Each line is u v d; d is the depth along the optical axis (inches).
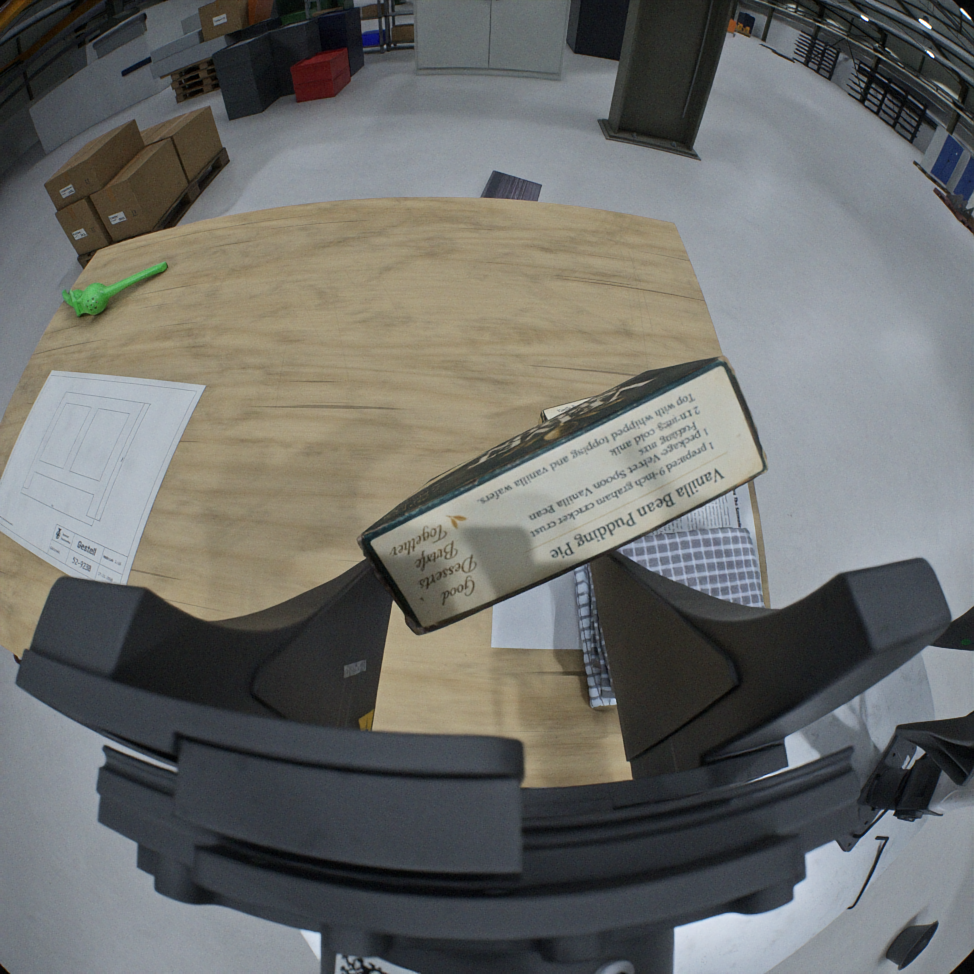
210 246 25.97
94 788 39.64
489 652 16.35
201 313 23.12
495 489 4.61
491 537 4.74
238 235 26.31
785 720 1.98
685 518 18.62
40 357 22.44
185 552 17.40
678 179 99.71
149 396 20.64
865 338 79.32
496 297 23.42
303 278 24.06
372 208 27.05
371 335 22.17
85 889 29.47
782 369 72.35
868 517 60.66
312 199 89.75
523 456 4.52
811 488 62.54
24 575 16.13
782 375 71.74
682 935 12.17
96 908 28.03
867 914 28.45
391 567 4.99
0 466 18.73
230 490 18.63
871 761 15.08
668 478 4.36
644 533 4.51
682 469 4.33
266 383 20.95
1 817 29.61
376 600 5.16
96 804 38.49
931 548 58.22
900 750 14.70
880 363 76.42
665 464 4.34
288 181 94.45
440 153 98.91
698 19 65.95
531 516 4.64
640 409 4.26
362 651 4.58
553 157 99.60
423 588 4.99
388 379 21.07
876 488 63.02
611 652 5.10
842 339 77.96
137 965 23.51
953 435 70.11
